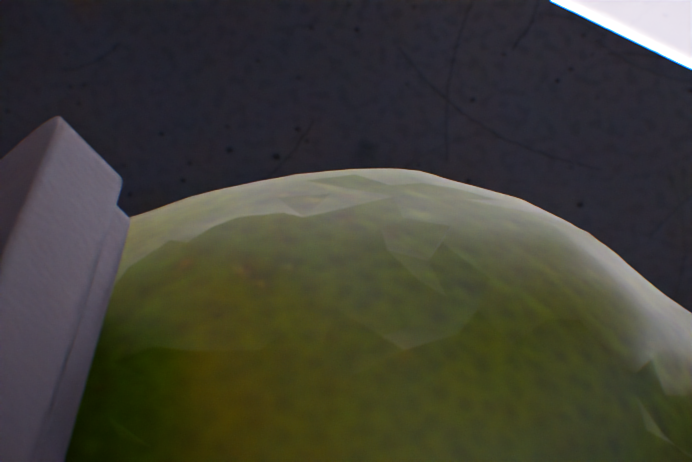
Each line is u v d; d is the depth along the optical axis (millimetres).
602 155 1422
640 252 1468
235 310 109
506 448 104
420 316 109
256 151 1453
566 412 108
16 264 89
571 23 1363
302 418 103
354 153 1445
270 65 1409
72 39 1415
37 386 83
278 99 1425
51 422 85
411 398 105
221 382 105
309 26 1387
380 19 1378
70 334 89
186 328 108
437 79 1401
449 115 1417
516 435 105
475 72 1394
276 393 104
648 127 1405
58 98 1446
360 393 104
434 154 1438
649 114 1398
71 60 1425
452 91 1405
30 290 89
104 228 101
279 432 103
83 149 106
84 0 1395
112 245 103
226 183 1473
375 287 111
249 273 111
